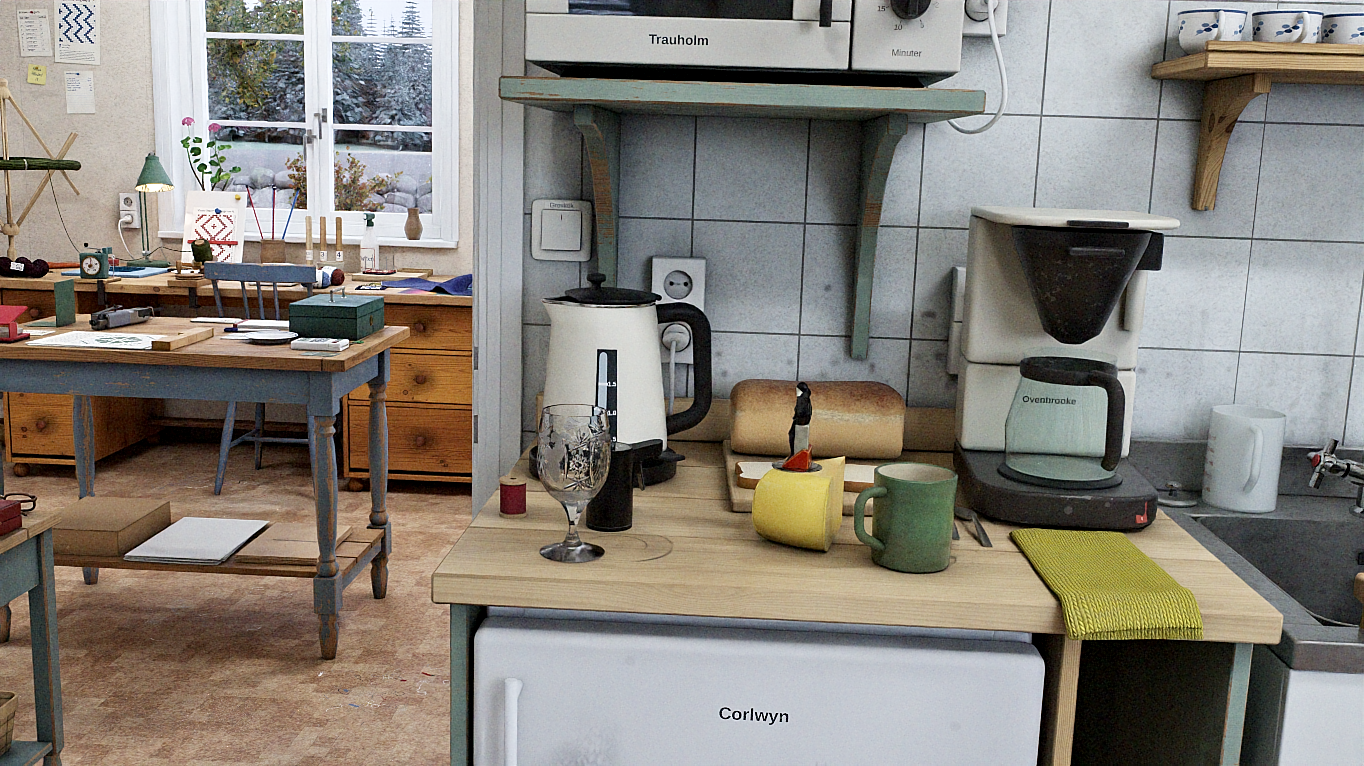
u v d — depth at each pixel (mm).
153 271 4939
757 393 1572
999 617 1150
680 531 1326
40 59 5231
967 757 1189
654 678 1192
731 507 1401
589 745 1207
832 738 1193
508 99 1322
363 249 5170
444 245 5239
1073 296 1365
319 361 3026
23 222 5355
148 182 4936
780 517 1262
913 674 1178
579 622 1223
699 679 1190
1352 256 1672
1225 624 1141
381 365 3530
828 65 1310
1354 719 1196
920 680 1178
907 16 1281
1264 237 1674
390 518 4455
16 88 5257
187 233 5183
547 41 1320
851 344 1706
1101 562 1248
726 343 1736
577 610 1173
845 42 1305
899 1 1274
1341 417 1710
